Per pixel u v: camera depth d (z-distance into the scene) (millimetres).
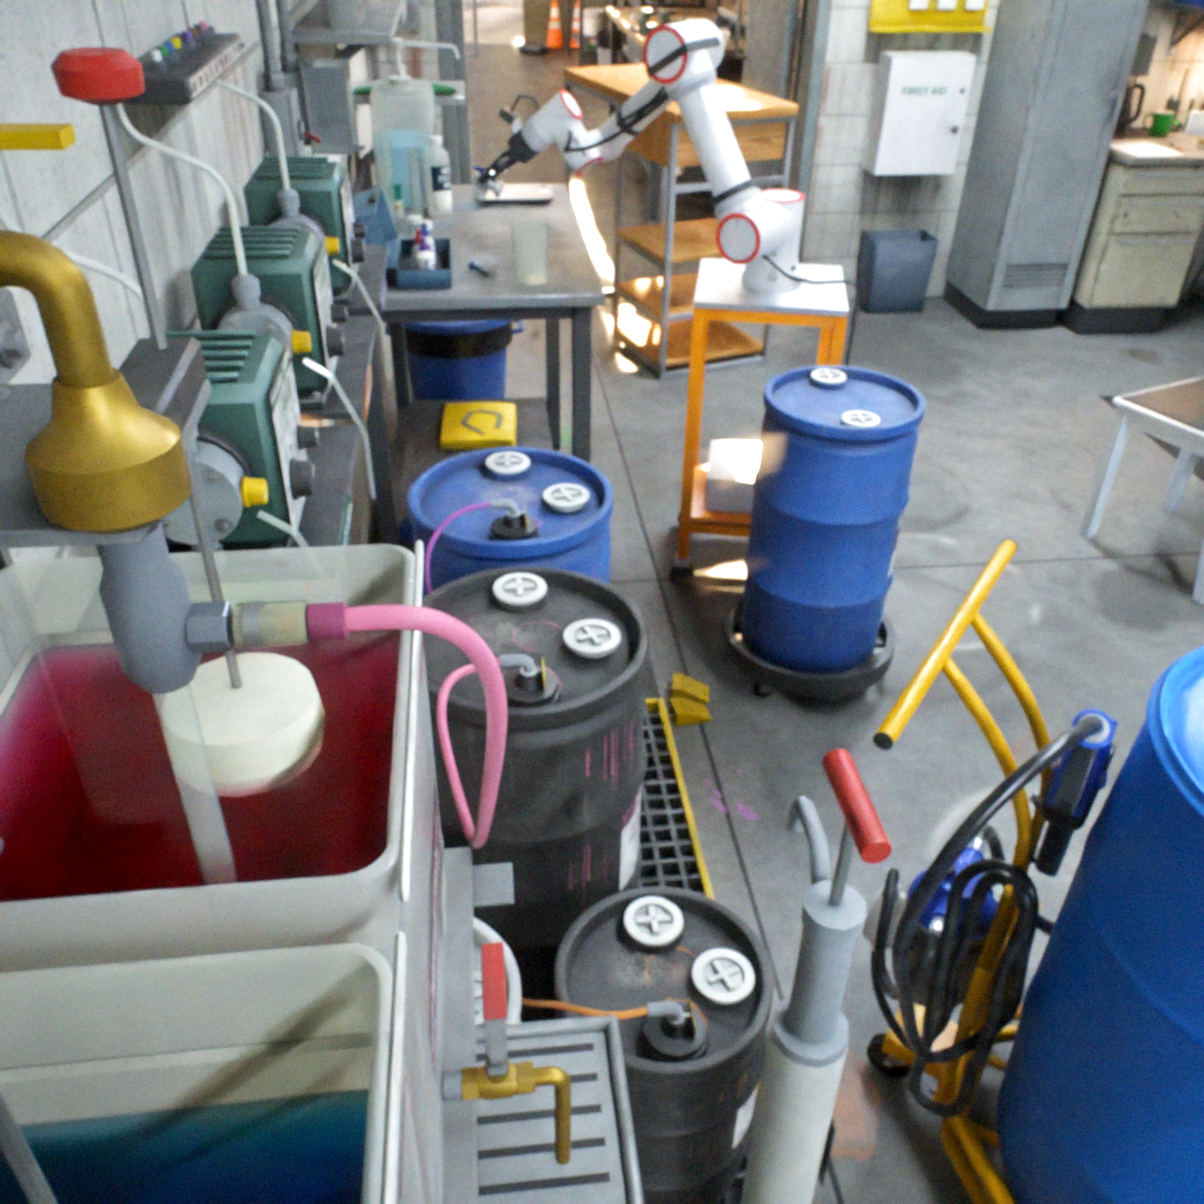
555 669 1456
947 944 1460
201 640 462
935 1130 1748
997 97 4548
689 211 6452
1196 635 2907
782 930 2070
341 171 1521
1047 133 4352
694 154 3890
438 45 2850
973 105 4721
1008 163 4481
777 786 2396
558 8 12045
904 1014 1330
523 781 1413
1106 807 1326
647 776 2232
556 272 2581
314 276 1165
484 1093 658
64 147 354
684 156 3879
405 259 2604
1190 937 1136
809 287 2702
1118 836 1253
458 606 1576
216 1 1517
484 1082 659
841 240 4985
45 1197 329
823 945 970
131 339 1060
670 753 2267
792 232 2604
